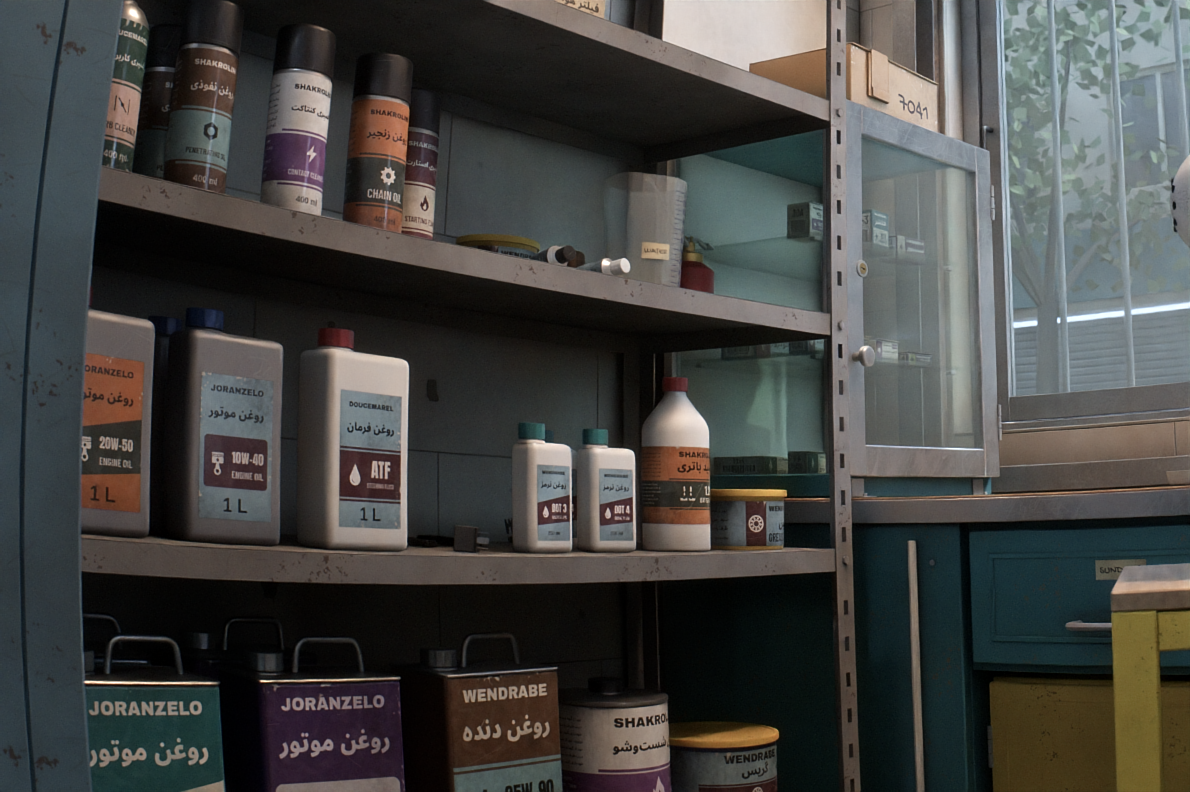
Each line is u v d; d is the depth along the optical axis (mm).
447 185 1875
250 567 1091
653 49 1698
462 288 1657
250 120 1608
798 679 1885
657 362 2167
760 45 2538
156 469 1176
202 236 1339
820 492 1934
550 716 1404
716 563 1617
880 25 2790
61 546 686
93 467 1010
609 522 1563
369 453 1276
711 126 2097
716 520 1760
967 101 2712
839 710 1783
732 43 2472
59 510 692
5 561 650
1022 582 1750
